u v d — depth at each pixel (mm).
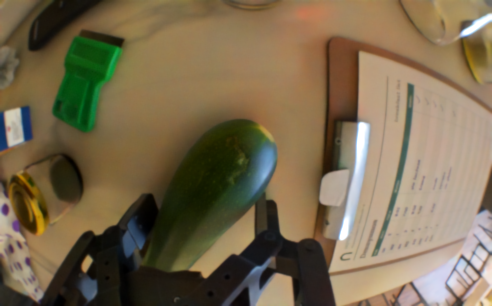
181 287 71
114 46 89
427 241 198
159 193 151
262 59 113
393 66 109
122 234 99
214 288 65
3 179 121
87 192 145
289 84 121
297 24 101
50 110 105
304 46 109
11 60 52
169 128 129
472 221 198
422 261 223
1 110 82
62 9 52
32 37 52
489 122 123
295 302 82
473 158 147
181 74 113
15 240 161
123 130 126
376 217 171
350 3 90
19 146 111
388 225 177
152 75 111
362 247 186
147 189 149
